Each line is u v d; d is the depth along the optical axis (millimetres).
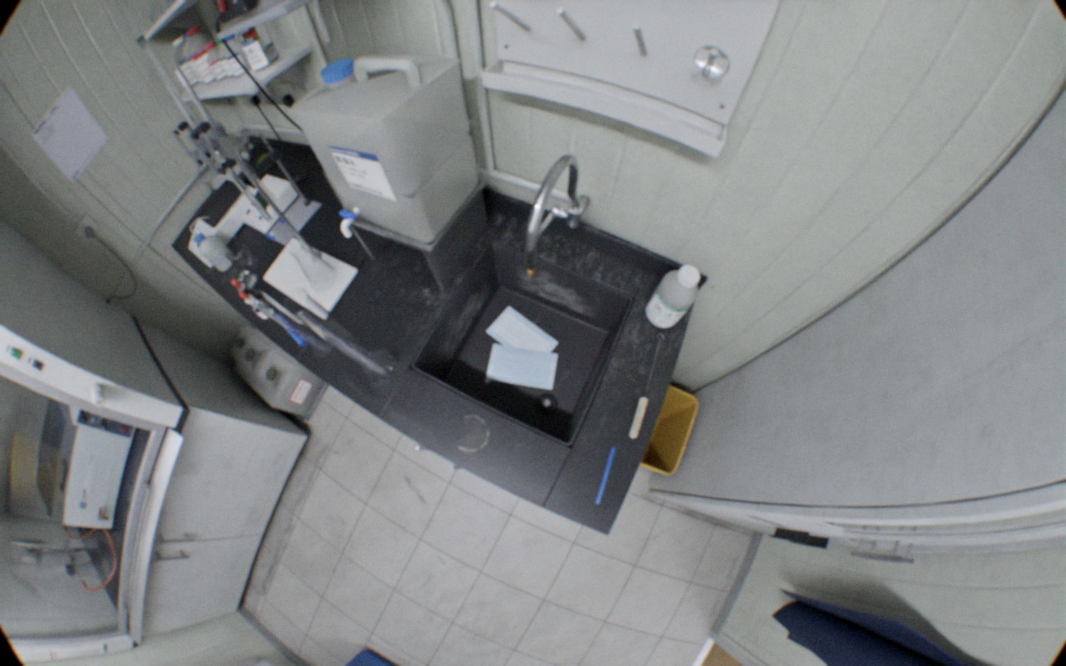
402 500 1342
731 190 530
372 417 1482
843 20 186
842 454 410
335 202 895
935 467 209
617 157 596
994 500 98
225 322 1327
